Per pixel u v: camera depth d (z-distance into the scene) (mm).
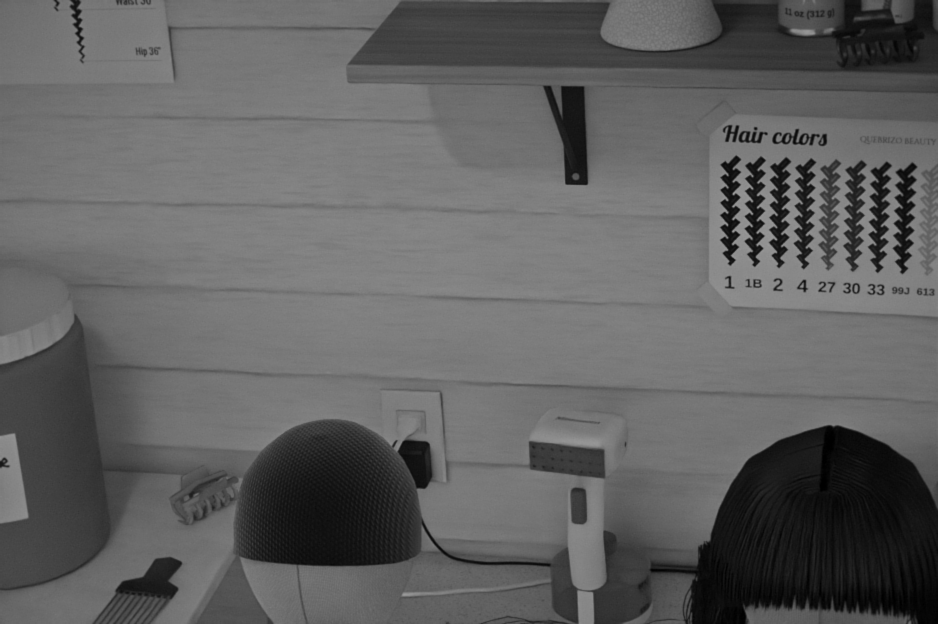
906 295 2308
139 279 2495
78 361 2311
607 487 2489
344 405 2514
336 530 1858
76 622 2269
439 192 2374
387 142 2368
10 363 2244
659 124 2288
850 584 1747
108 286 2518
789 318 2357
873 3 2078
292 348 2494
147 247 2480
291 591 1877
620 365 2416
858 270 2308
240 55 2361
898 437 2385
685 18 2073
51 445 2292
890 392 2360
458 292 2418
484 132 2341
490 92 2315
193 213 2455
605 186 2332
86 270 2506
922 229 2274
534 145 2334
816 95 2242
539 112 2311
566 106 2296
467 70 2072
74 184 2463
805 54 2049
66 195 2470
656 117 2285
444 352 2456
